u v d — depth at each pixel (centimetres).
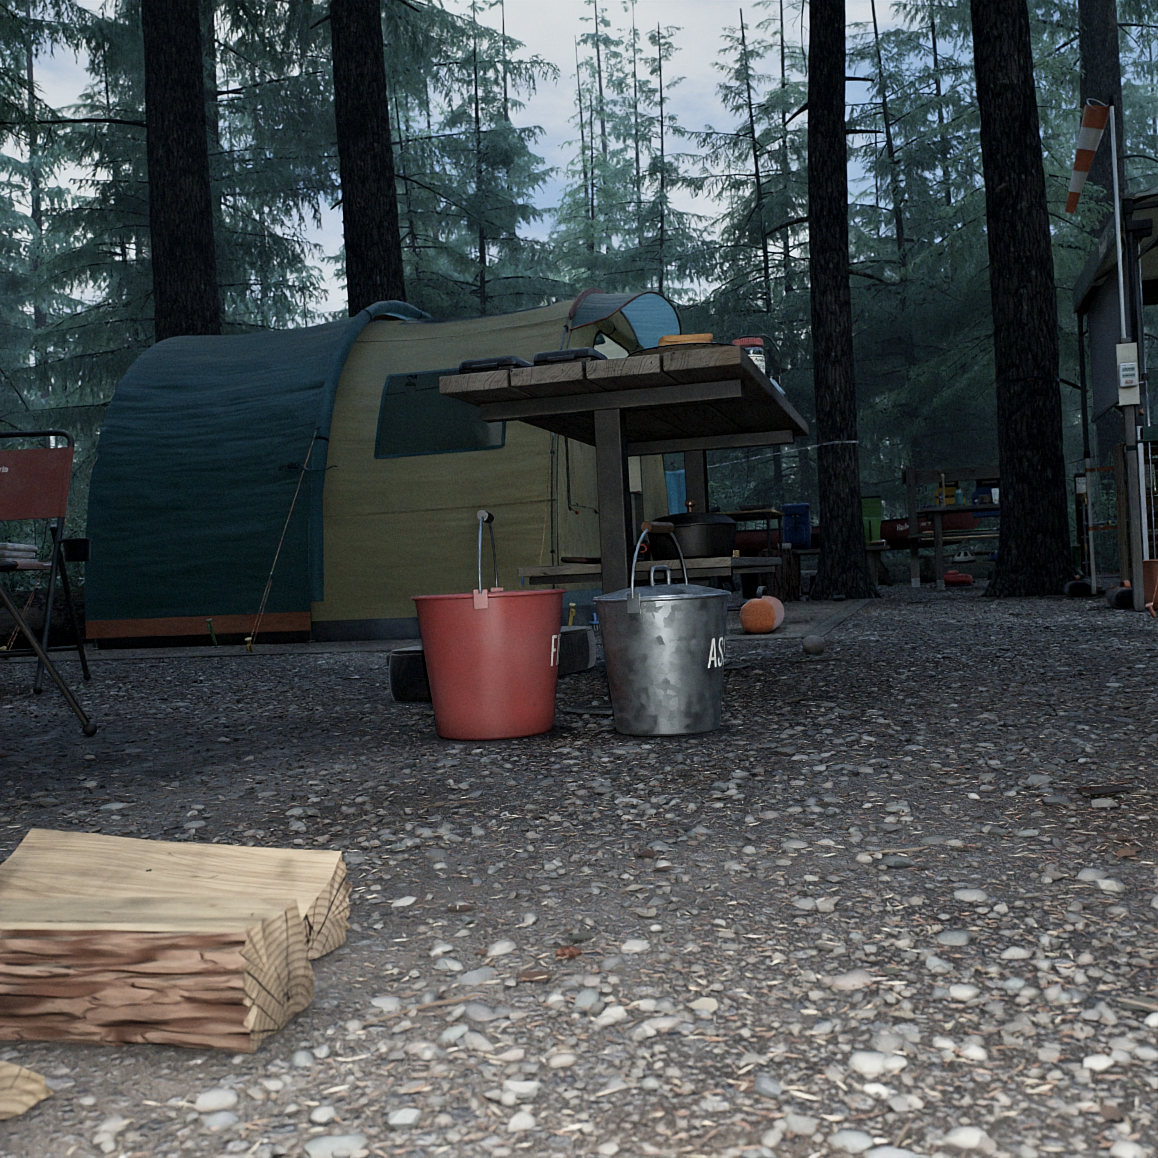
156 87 1114.3
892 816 134.5
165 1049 75.6
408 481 644.5
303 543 647.4
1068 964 83.9
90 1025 76.6
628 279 2489.5
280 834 141.6
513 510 621.6
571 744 207.7
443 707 218.1
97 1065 73.8
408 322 728.8
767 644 449.7
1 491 405.1
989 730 199.6
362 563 644.9
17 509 402.0
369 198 1066.5
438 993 84.6
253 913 78.7
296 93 2169.0
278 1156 61.8
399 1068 71.5
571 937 95.8
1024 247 834.7
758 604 512.9
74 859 105.2
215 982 73.7
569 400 258.7
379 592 642.4
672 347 238.7
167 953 74.9
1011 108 834.4
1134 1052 68.9
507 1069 70.2
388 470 649.1
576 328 652.3
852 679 296.4
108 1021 76.2
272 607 652.5
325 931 92.8
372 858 126.5
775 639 478.2
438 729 221.8
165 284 1118.3
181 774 193.7
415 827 140.2
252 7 1320.3
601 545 256.3
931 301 1832.7
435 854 127.1
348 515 649.5
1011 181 836.3
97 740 247.4
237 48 2106.6
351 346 686.8
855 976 82.9
